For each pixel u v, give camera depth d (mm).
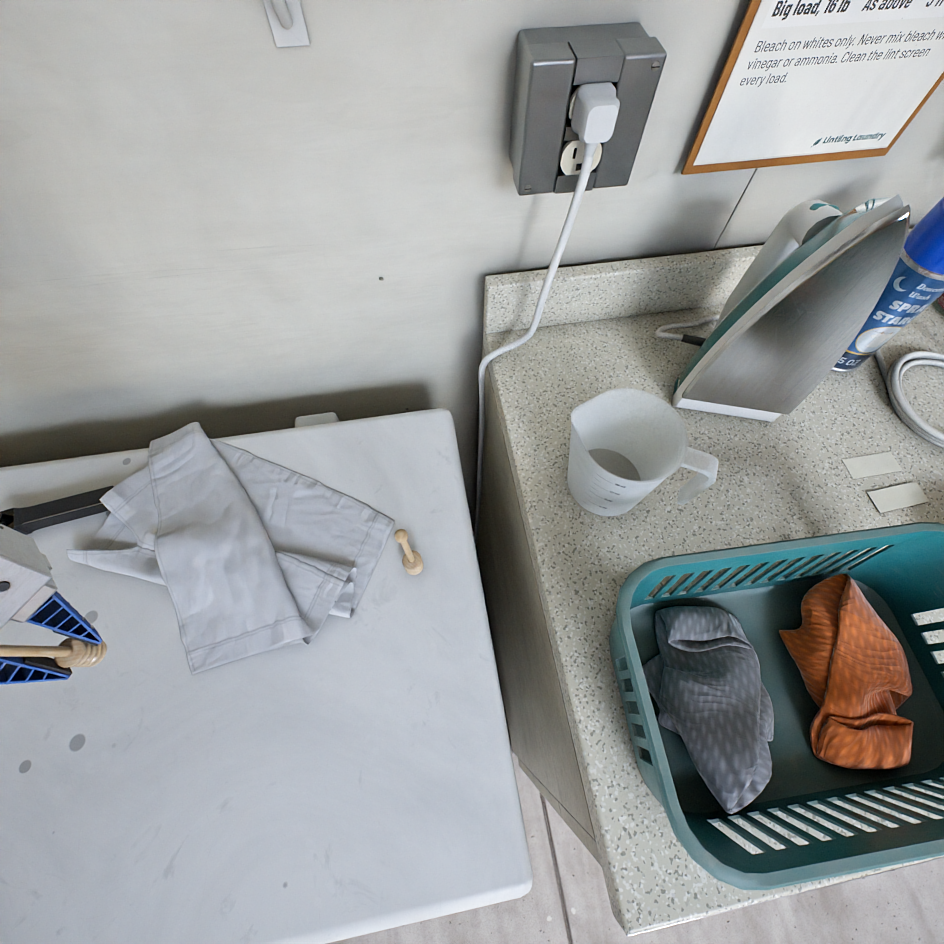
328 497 559
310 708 461
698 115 449
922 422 542
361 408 768
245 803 426
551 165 408
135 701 461
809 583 470
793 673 436
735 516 507
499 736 455
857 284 374
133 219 442
